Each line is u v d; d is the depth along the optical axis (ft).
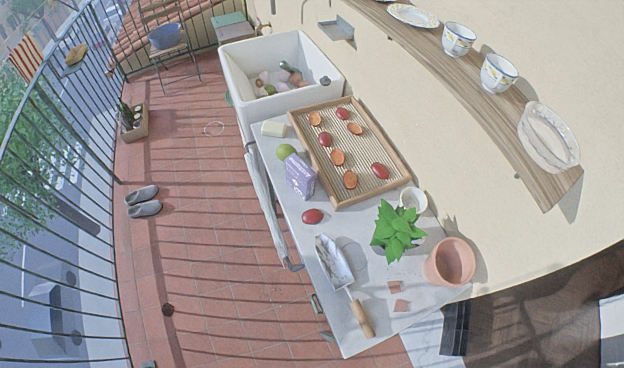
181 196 5.612
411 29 1.397
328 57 3.551
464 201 1.906
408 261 2.128
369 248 2.218
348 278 2.056
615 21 0.383
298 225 2.364
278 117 3.084
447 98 1.766
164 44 6.218
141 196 5.427
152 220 5.308
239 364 3.793
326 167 2.633
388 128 2.756
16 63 3.028
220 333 4.094
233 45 3.870
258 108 3.148
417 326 3.981
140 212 5.228
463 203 1.923
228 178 5.824
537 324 3.501
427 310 1.877
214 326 4.162
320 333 3.825
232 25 6.944
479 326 3.784
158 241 5.049
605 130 0.633
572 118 0.821
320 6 3.145
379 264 2.134
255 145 3.709
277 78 4.409
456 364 3.463
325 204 2.466
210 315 4.270
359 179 2.549
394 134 2.680
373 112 2.948
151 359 3.753
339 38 2.692
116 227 5.215
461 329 3.472
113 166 5.663
